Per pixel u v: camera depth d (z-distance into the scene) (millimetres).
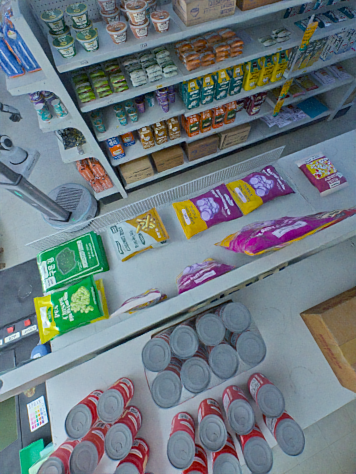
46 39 1600
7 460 810
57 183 2913
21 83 1338
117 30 1314
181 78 1722
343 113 3179
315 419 592
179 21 1475
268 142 3073
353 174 975
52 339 722
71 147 1983
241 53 1770
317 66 2203
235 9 1513
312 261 770
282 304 716
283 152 2989
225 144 2745
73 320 679
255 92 2168
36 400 880
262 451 492
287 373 638
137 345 682
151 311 493
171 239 878
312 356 653
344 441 1750
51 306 699
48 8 1373
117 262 847
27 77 1361
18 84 1335
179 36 1445
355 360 545
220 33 1781
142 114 1984
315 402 608
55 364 457
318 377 631
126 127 1923
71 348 468
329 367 640
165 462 568
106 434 511
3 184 1698
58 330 672
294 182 969
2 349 964
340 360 572
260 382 565
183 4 1364
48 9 1376
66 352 466
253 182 909
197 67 1729
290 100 2498
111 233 811
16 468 800
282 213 908
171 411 611
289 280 746
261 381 569
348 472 1676
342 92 2856
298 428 506
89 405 546
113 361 666
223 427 512
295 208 915
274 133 2926
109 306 781
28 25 1118
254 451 493
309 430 1785
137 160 2516
